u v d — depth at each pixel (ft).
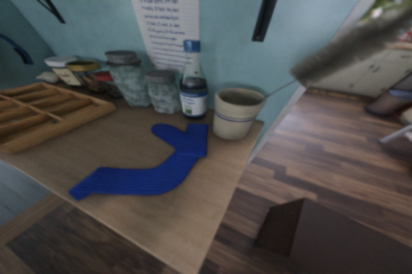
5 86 1.679
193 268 0.548
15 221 2.713
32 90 1.604
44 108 1.356
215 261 2.388
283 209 2.456
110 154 0.971
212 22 0.905
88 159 0.930
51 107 1.375
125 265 2.303
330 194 3.419
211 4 0.835
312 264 1.509
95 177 0.793
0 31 1.489
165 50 1.194
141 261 2.349
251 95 1.021
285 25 0.779
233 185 0.829
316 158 4.316
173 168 0.889
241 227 2.795
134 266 2.299
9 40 1.480
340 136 5.221
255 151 1.820
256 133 1.221
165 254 0.576
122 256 2.387
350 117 6.337
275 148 4.581
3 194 3.095
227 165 0.940
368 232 1.766
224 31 0.917
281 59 0.913
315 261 1.529
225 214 2.969
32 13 1.483
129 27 1.164
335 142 4.942
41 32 1.670
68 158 0.930
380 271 1.489
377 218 3.035
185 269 0.544
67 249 2.427
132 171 0.855
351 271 1.479
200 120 1.339
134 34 1.197
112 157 0.952
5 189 3.182
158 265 2.320
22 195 3.096
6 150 0.890
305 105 7.076
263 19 0.757
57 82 1.889
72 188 0.732
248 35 0.883
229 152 1.033
